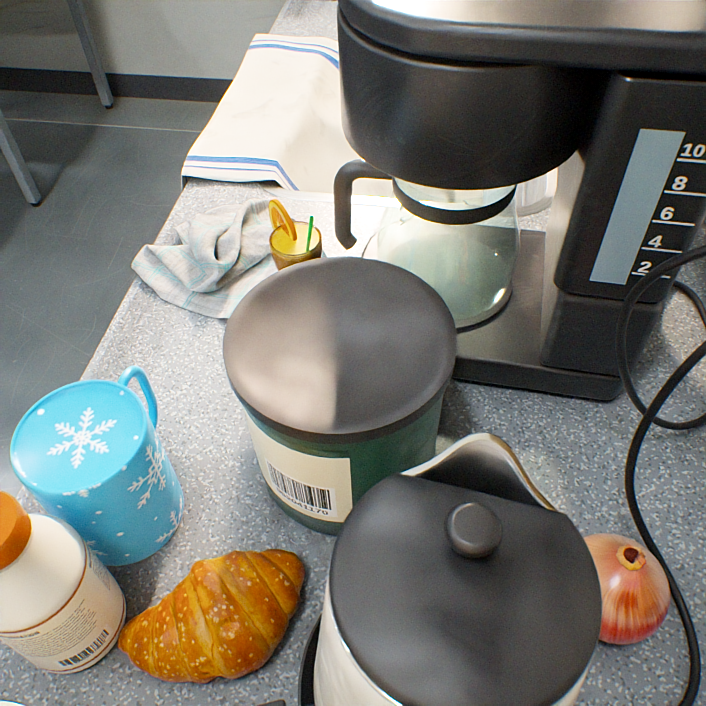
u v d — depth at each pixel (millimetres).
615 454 574
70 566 420
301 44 1066
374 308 478
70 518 469
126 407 488
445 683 264
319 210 807
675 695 454
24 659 492
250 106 961
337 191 601
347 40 445
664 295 498
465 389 626
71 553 424
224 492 571
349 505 494
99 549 508
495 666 266
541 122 436
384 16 403
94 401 493
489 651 269
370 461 450
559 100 429
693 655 464
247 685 473
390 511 311
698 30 364
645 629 440
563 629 274
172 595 481
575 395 604
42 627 414
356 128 485
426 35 394
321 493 484
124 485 461
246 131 920
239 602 460
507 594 282
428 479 348
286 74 1011
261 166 859
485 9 394
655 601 440
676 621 485
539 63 390
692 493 547
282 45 1062
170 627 461
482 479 354
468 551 278
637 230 457
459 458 348
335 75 1053
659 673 463
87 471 455
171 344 682
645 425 436
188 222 782
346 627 282
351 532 308
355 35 436
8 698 475
